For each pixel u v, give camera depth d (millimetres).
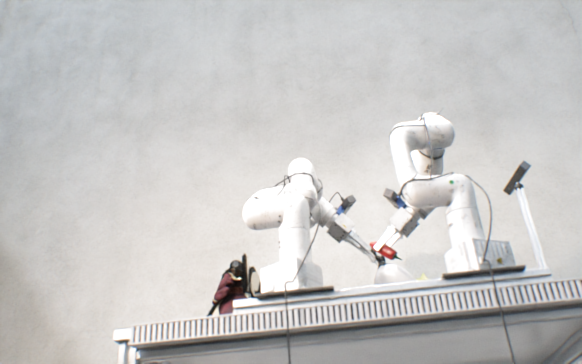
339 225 1862
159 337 1246
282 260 1394
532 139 2512
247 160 2701
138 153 2827
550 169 2428
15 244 2683
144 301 2435
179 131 2852
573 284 1185
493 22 2868
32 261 2622
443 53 2823
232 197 2615
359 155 2615
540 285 1193
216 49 3086
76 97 3081
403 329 1224
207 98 2928
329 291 1289
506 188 1938
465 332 1426
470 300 1196
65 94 3105
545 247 2269
